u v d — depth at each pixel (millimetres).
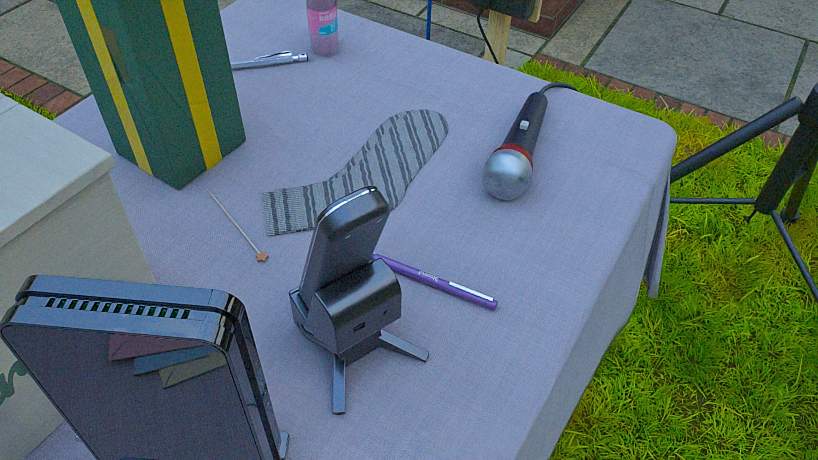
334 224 417
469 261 639
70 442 512
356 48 876
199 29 618
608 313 740
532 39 2253
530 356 570
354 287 491
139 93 609
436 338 581
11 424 475
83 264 470
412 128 763
